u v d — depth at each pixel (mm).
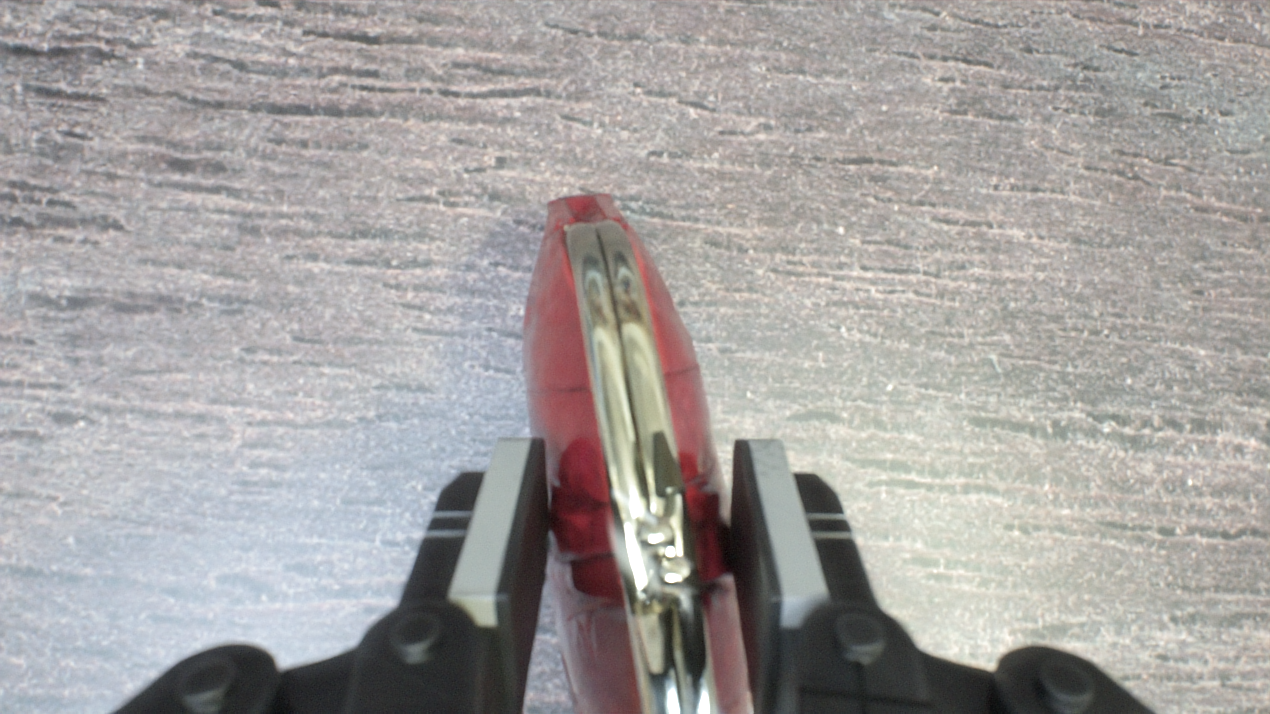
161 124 202
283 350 198
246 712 74
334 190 204
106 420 192
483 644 88
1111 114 226
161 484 191
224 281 198
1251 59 232
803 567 94
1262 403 219
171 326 196
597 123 212
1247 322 222
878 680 78
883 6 224
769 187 214
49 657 185
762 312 210
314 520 194
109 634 186
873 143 218
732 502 126
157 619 188
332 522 194
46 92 200
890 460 208
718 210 212
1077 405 215
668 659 106
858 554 103
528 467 113
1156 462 215
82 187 198
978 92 223
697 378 133
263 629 190
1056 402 214
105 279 196
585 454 118
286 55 207
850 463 207
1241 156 228
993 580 207
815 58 220
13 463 189
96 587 187
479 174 207
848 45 221
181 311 197
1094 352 217
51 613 186
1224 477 216
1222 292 222
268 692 76
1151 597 210
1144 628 209
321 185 203
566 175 210
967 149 221
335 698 82
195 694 74
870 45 222
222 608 189
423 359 200
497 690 92
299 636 190
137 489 191
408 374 200
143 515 190
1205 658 209
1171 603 210
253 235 200
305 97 206
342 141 205
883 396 210
